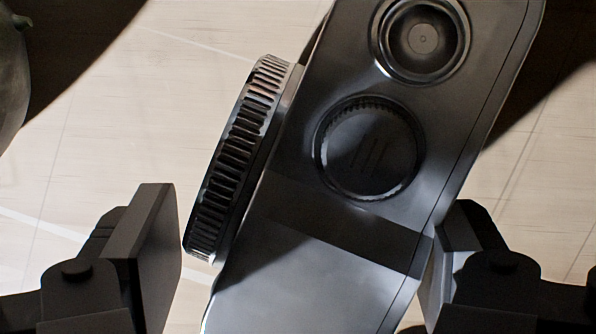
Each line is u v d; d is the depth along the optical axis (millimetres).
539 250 188
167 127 187
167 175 191
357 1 113
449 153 118
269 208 120
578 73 174
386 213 122
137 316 117
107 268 108
